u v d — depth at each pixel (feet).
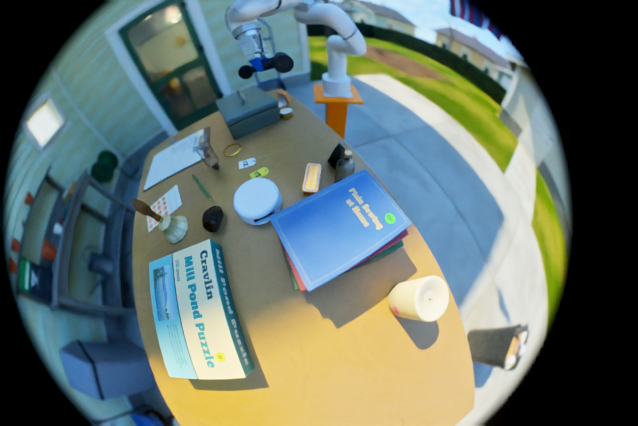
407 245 0.981
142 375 1.997
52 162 1.545
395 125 4.965
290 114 1.716
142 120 5.237
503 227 2.584
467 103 5.987
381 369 0.665
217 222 1.158
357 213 0.848
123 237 4.575
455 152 4.120
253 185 1.230
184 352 0.718
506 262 2.133
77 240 2.666
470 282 2.414
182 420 0.516
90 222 3.463
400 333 0.747
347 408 0.567
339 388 0.656
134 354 2.281
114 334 2.668
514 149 3.657
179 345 0.740
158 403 1.881
